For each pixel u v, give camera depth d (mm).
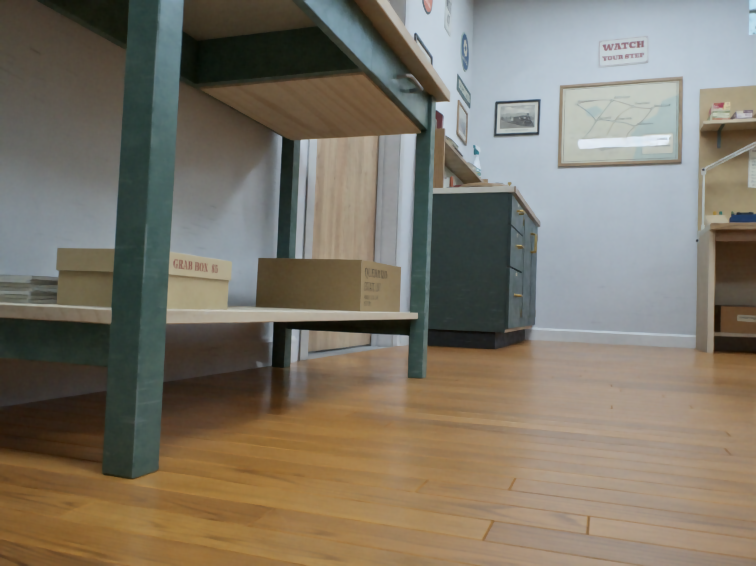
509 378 1927
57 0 1148
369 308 1617
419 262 1852
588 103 4635
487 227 3387
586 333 4547
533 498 694
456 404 1359
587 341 4541
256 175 1942
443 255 3458
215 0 1332
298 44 1450
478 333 3392
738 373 2425
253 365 1927
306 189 2263
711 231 3854
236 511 613
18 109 1152
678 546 564
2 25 1117
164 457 809
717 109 4158
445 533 575
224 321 904
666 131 4450
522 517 628
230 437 943
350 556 514
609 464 866
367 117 1734
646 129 4494
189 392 1380
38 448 829
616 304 4502
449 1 4188
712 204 4307
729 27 4357
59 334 761
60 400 1209
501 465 837
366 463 820
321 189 2643
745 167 4253
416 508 644
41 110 1199
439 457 869
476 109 4914
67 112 1257
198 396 1328
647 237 4458
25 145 1168
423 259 1848
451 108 4333
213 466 775
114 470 713
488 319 3358
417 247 1856
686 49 4440
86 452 818
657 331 4404
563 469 828
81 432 936
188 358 1624
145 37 732
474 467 821
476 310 3382
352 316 1364
